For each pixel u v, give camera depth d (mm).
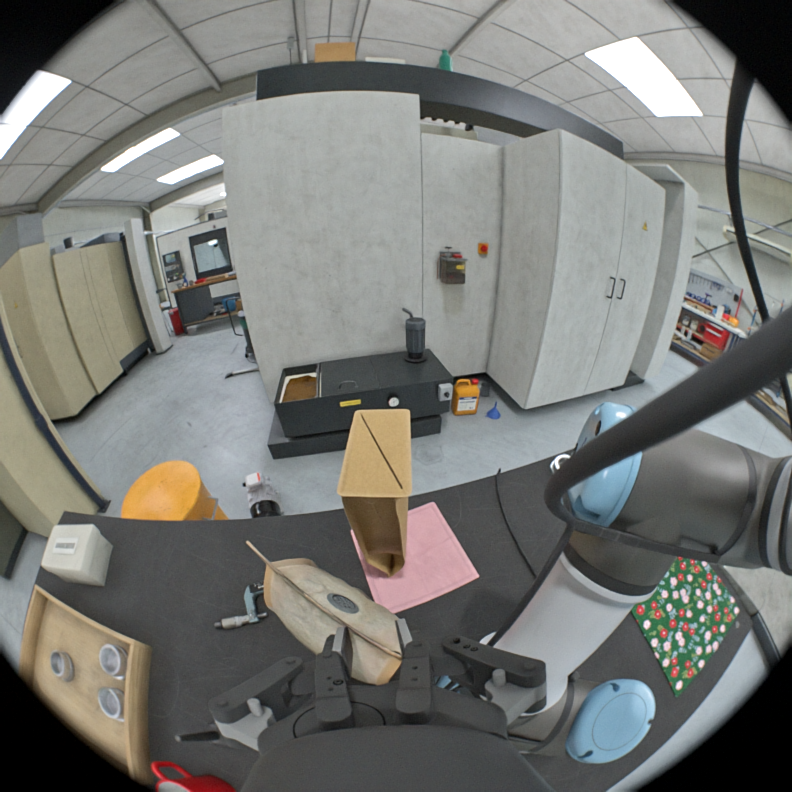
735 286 2484
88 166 2006
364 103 1079
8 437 439
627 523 87
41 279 1171
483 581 357
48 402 1591
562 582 112
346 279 1674
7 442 425
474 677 72
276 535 437
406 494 239
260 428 1951
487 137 1996
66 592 177
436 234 1635
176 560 353
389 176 1377
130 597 253
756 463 53
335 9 1203
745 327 2509
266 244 1434
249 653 241
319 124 1108
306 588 178
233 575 355
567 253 1259
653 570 73
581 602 95
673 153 2544
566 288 1378
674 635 157
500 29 1413
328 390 1569
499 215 1630
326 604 166
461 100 1184
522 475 545
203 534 416
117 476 1376
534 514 456
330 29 1664
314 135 1142
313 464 1646
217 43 1204
